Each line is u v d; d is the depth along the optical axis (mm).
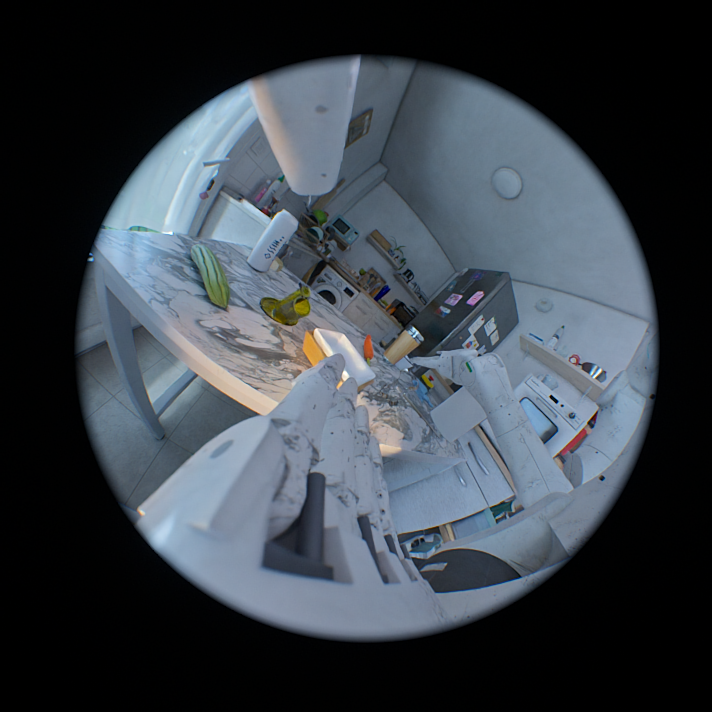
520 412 184
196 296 117
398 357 566
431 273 2562
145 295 55
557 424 338
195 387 487
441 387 997
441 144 597
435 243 2267
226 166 254
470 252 1768
